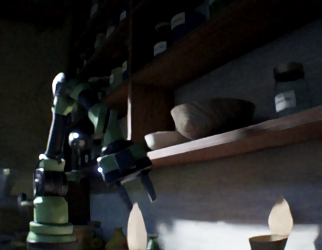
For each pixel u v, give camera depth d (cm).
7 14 150.2
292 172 56.7
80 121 136.3
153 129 90.8
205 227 77.8
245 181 67.8
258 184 64.3
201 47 68.5
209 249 75.1
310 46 54.9
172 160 77.3
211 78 82.5
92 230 107.7
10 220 135.7
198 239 79.6
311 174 52.5
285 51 60.8
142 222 41.9
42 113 158.9
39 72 162.2
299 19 54.2
